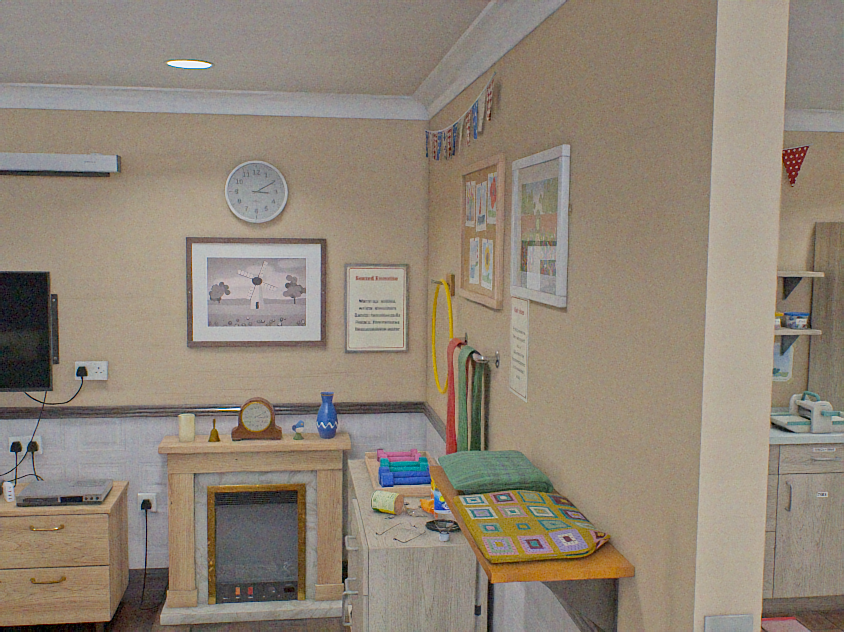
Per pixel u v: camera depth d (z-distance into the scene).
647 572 1.725
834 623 4.342
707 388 1.489
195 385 4.479
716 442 1.500
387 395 4.617
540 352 2.478
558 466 2.309
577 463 2.153
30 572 3.970
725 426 1.500
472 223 3.384
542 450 2.459
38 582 3.937
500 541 1.851
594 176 2.027
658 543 1.673
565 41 2.243
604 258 1.962
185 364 4.463
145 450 4.474
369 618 3.000
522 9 2.549
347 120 4.466
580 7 2.125
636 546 1.781
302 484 4.366
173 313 4.433
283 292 4.490
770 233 1.480
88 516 3.983
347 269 4.523
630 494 1.812
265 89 4.250
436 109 4.236
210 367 4.482
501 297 2.925
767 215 1.477
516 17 2.629
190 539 4.307
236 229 4.439
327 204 4.489
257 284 4.469
